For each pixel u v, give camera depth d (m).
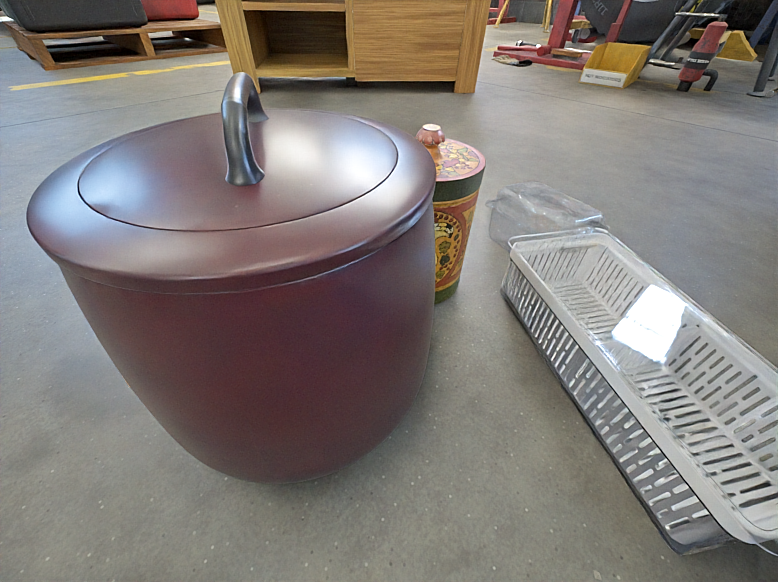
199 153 0.204
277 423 0.209
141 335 0.167
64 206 0.171
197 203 0.167
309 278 0.159
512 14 4.122
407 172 0.209
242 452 0.230
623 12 1.796
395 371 0.240
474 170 0.384
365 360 0.208
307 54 1.603
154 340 0.167
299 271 0.151
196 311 0.154
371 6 1.220
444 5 1.236
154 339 0.166
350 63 1.333
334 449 0.252
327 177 0.190
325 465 0.265
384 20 1.251
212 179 0.182
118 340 0.177
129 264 0.143
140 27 1.842
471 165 0.395
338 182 0.188
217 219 0.160
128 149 0.217
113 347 0.187
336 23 1.553
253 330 0.163
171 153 0.206
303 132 0.235
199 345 0.165
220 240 0.151
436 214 0.392
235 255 0.146
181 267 0.142
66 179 0.193
